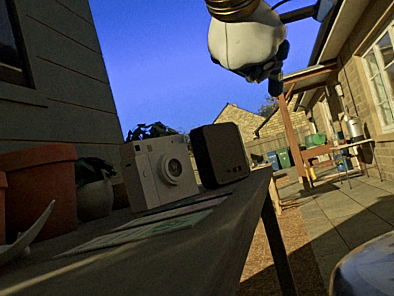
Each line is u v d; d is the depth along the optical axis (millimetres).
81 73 1391
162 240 291
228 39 443
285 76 8380
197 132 812
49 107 1124
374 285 321
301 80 9291
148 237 325
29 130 1002
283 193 9116
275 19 447
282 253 1328
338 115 9842
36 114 1052
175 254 223
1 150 883
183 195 757
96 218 878
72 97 1276
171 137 770
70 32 1392
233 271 210
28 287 244
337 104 9801
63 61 1283
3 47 1697
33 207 632
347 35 6598
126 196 1079
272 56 451
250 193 487
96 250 335
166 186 733
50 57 1208
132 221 515
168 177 727
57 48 1267
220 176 812
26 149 624
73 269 267
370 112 6655
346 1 4879
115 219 691
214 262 181
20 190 625
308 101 15373
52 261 341
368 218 4342
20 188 625
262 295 2841
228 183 827
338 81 8685
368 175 7865
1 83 930
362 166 8243
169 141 764
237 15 421
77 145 1223
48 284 237
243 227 292
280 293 2790
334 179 9189
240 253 248
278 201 6503
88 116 1349
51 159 643
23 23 1094
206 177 811
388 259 369
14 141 940
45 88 1132
